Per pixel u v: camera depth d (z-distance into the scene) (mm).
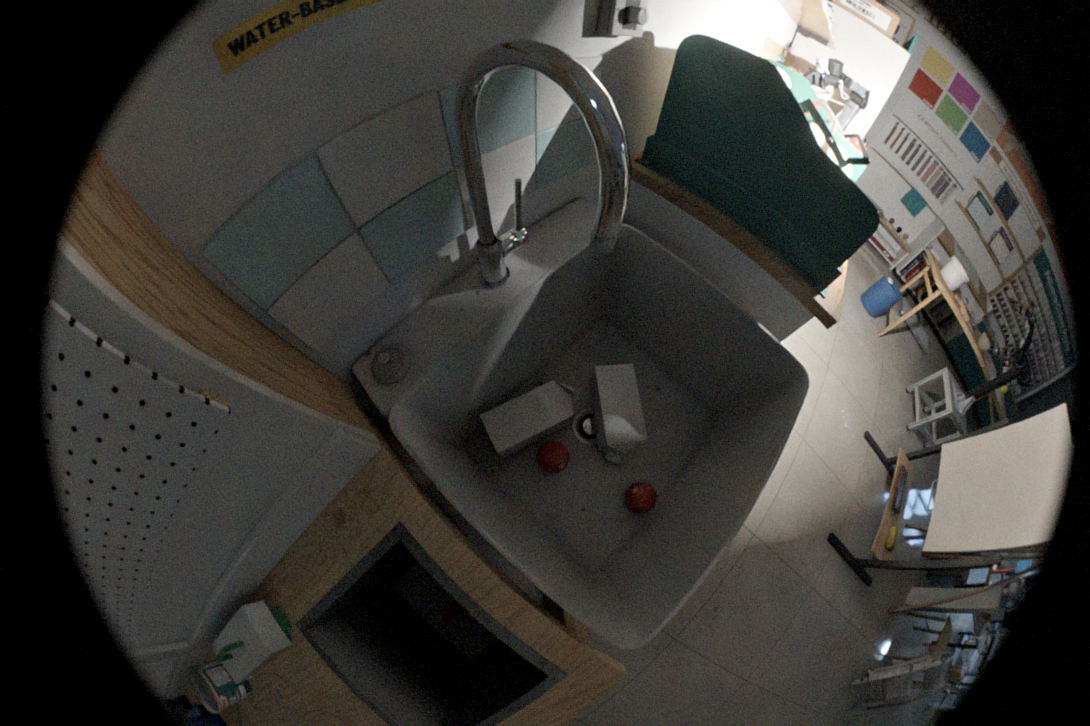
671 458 682
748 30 378
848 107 578
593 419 709
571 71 124
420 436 451
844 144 480
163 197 64
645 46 318
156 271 72
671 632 926
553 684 255
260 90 84
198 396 106
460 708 282
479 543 552
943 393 1446
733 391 628
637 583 428
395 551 346
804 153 320
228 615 189
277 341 256
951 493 517
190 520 124
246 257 175
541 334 617
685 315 595
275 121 118
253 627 177
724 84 323
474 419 637
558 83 136
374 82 161
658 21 272
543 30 215
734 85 312
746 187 462
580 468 668
